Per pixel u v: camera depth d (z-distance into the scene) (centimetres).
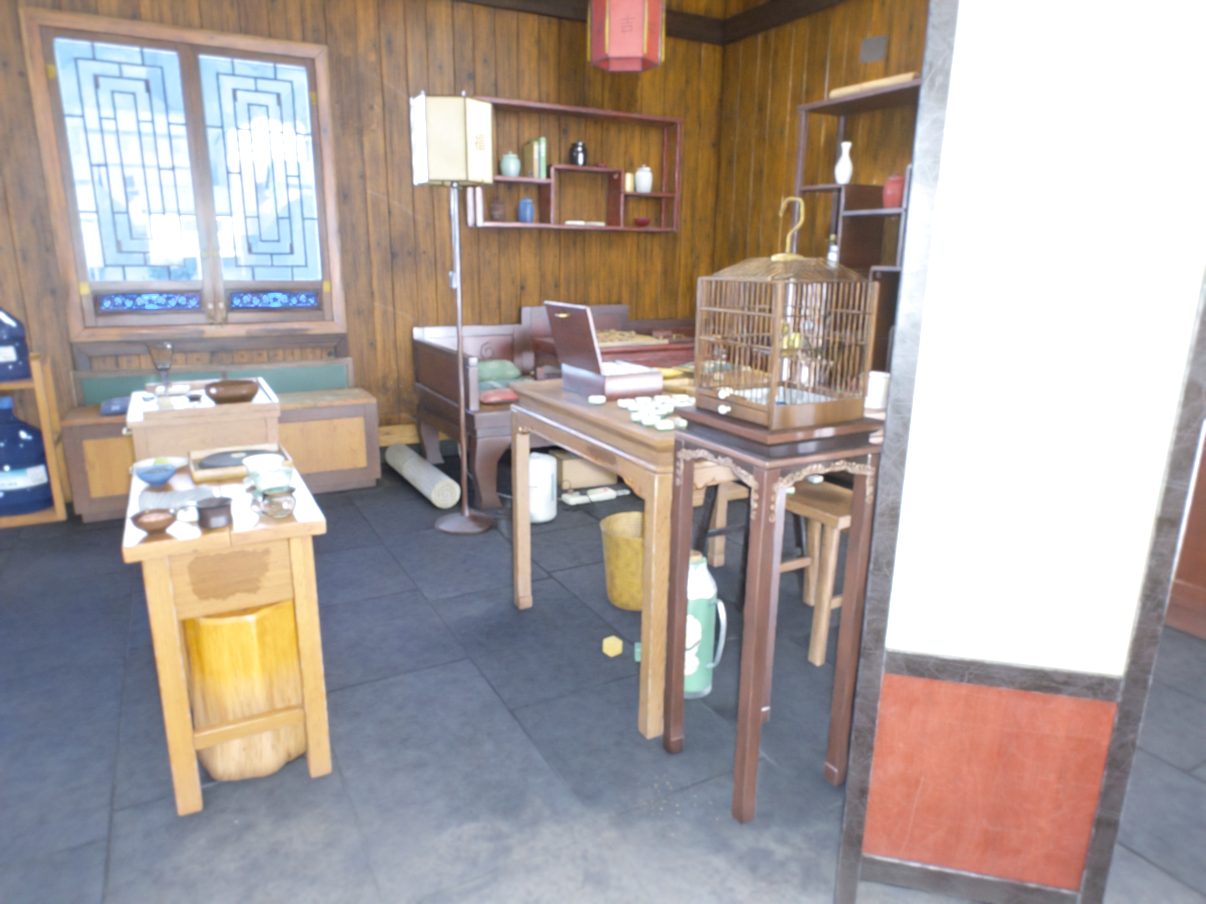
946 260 109.6
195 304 373.9
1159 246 103.2
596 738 190.6
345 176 394.0
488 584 278.8
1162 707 206.8
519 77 424.6
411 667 222.5
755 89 459.0
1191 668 227.1
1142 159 101.3
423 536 325.2
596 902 142.4
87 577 280.6
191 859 151.3
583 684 214.7
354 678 216.4
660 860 152.5
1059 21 99.8
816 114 419.3
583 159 438.4
